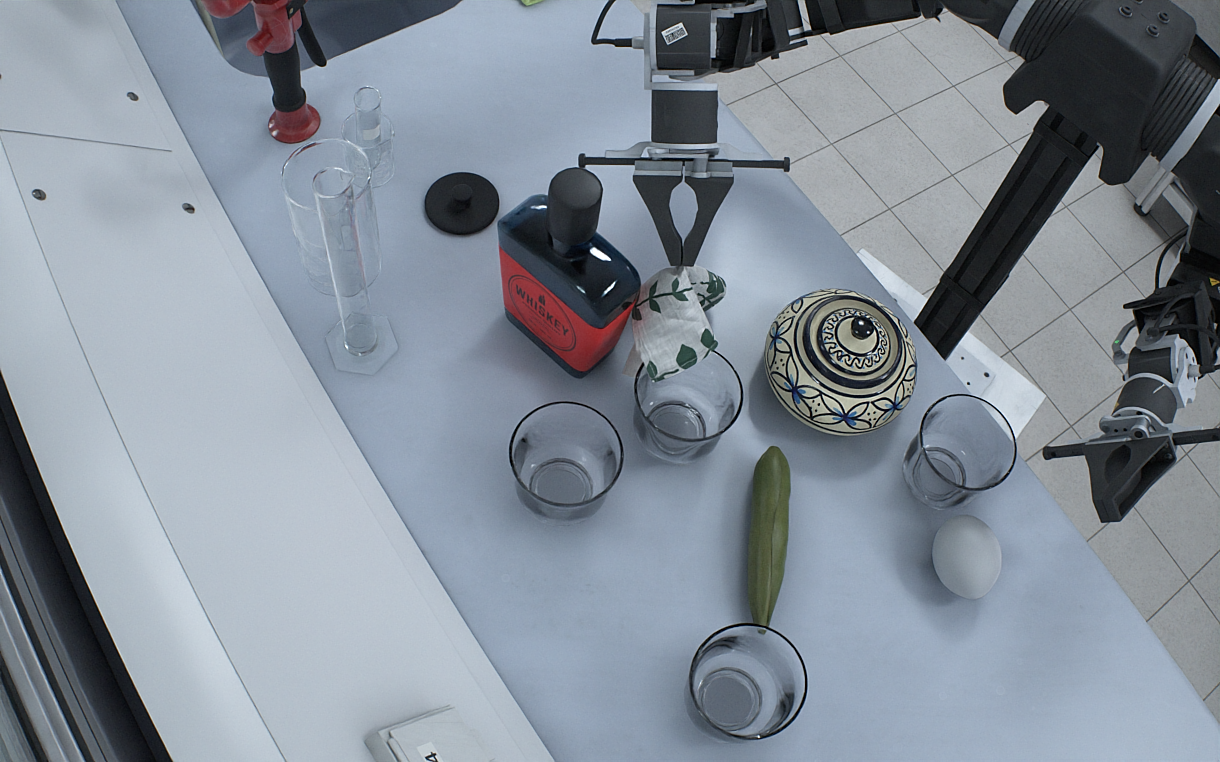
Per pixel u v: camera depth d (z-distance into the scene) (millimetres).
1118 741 931
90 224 939
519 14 1272
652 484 1012
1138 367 957
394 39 1237
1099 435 934
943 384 1091
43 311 831
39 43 1063
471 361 1053
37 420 786
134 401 838
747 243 1147
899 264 2250
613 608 955
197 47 1210
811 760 906
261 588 801
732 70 962
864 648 957
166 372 886
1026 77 969
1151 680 961
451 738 794
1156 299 1004
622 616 952
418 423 1018
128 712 862
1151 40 871
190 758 686
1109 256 2325
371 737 761
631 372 991
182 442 846
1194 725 942
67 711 675
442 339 1061
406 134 1173
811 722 922
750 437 1044
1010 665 959
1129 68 877
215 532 807
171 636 723
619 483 1010
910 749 916
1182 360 930
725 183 928
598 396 1049
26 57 1031
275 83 1086
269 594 803
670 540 989
